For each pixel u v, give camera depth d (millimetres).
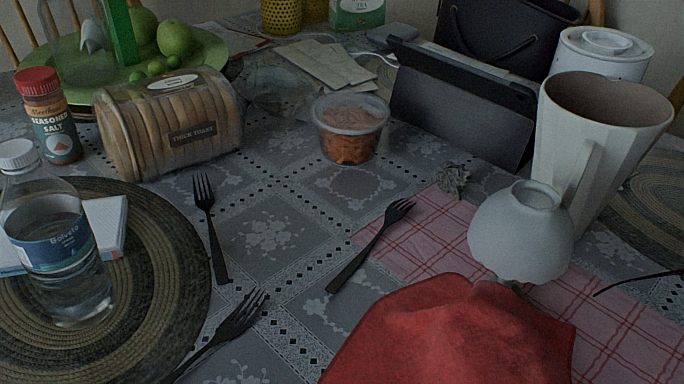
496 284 538
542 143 578
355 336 520
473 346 470
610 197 591
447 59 721
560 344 519
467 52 1228
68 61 931
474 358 461
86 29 939
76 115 799
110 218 622
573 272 604
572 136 532
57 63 923
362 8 1181
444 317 499
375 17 1205
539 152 592
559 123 537
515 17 1165
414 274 593
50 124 698
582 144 530
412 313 525
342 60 1046
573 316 552
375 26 1219
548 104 546
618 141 513
